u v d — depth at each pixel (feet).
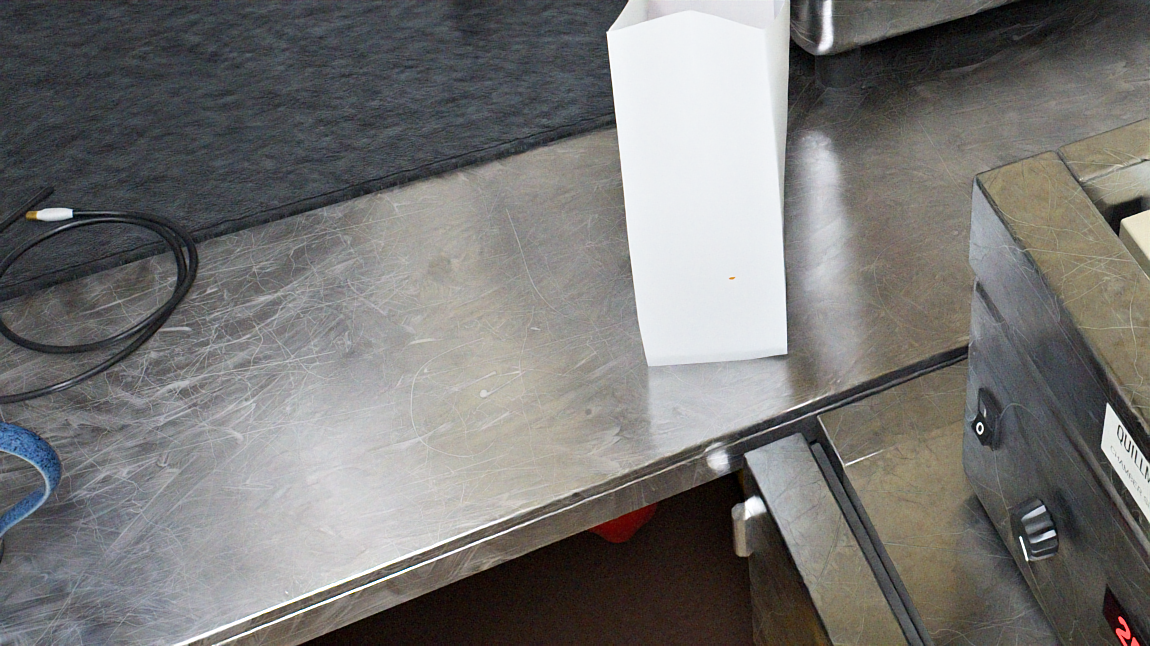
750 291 3.723
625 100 3.346
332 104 4.351
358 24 4.565
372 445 3.666
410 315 3.913
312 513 3.547
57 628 3.357
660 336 3.781
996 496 3.449
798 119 4.434
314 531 3.519
